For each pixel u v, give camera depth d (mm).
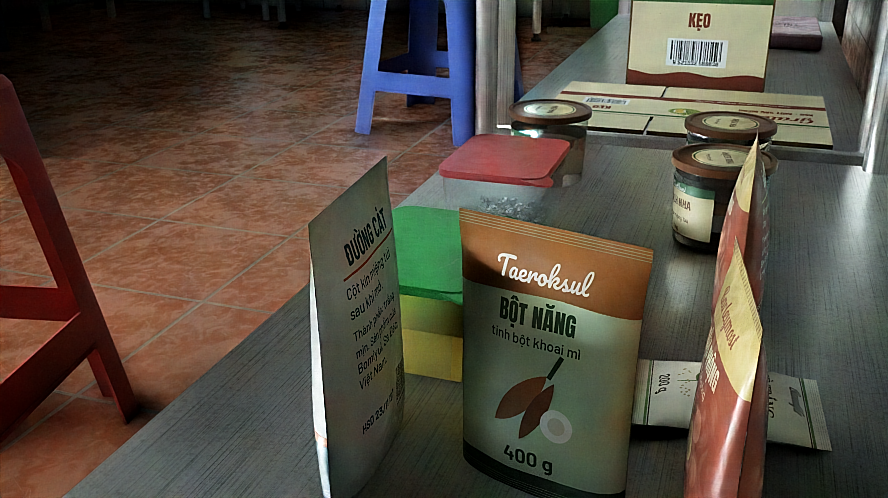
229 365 807
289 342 847
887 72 1255
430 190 1257
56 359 985
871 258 1021
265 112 2626
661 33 1819
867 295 931
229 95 2839
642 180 1291
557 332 578
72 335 1019
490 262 600
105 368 1079
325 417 660
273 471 662
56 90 2929
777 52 2220
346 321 587
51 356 977
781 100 1710
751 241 766
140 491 641
